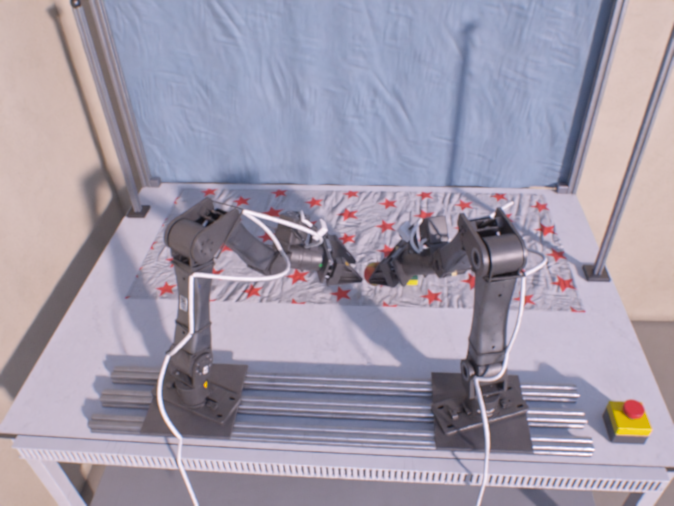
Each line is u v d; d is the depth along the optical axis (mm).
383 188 1887
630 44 1664
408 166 1843
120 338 1410
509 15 1527
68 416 1238
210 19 1589
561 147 1763
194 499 1210
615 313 1423
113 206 2094
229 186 1925
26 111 1555
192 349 1108
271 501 1598
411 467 1127
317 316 1448
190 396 1170
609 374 1280
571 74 1616
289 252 1283
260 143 1834
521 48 1576
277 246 1216
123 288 1550
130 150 1998
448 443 1121
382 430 1155
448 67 1626
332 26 1580
